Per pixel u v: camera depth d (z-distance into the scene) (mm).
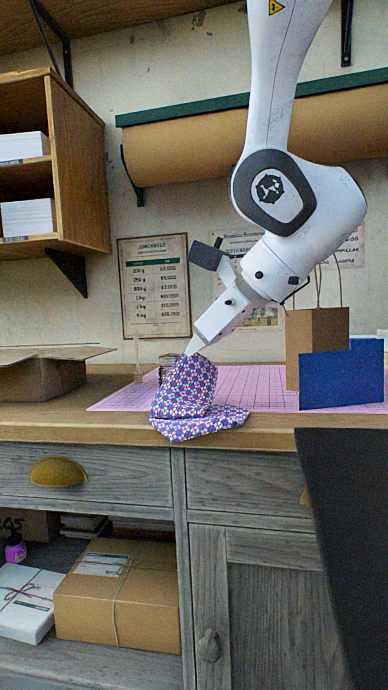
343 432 379
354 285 1046
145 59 1101
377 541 208
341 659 561
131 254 1172
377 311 1040
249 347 1130
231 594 589
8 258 1220
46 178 1037
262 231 1080
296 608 568
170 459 579
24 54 1181
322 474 290
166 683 659
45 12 1027
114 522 1084
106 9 1031
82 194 1017
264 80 511
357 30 975
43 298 1264
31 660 715
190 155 923
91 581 775
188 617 601
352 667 139
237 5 1031
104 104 1143
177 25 1071
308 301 1077
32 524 1077
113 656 714
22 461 637
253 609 584
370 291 1038
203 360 629
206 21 1053
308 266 519
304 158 902
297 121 849
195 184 1110
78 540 1078
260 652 589
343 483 275
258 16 433
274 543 555
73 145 978
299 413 588
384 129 827
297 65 495
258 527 558
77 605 739
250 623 587
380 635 151
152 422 566
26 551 1019
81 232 1007
